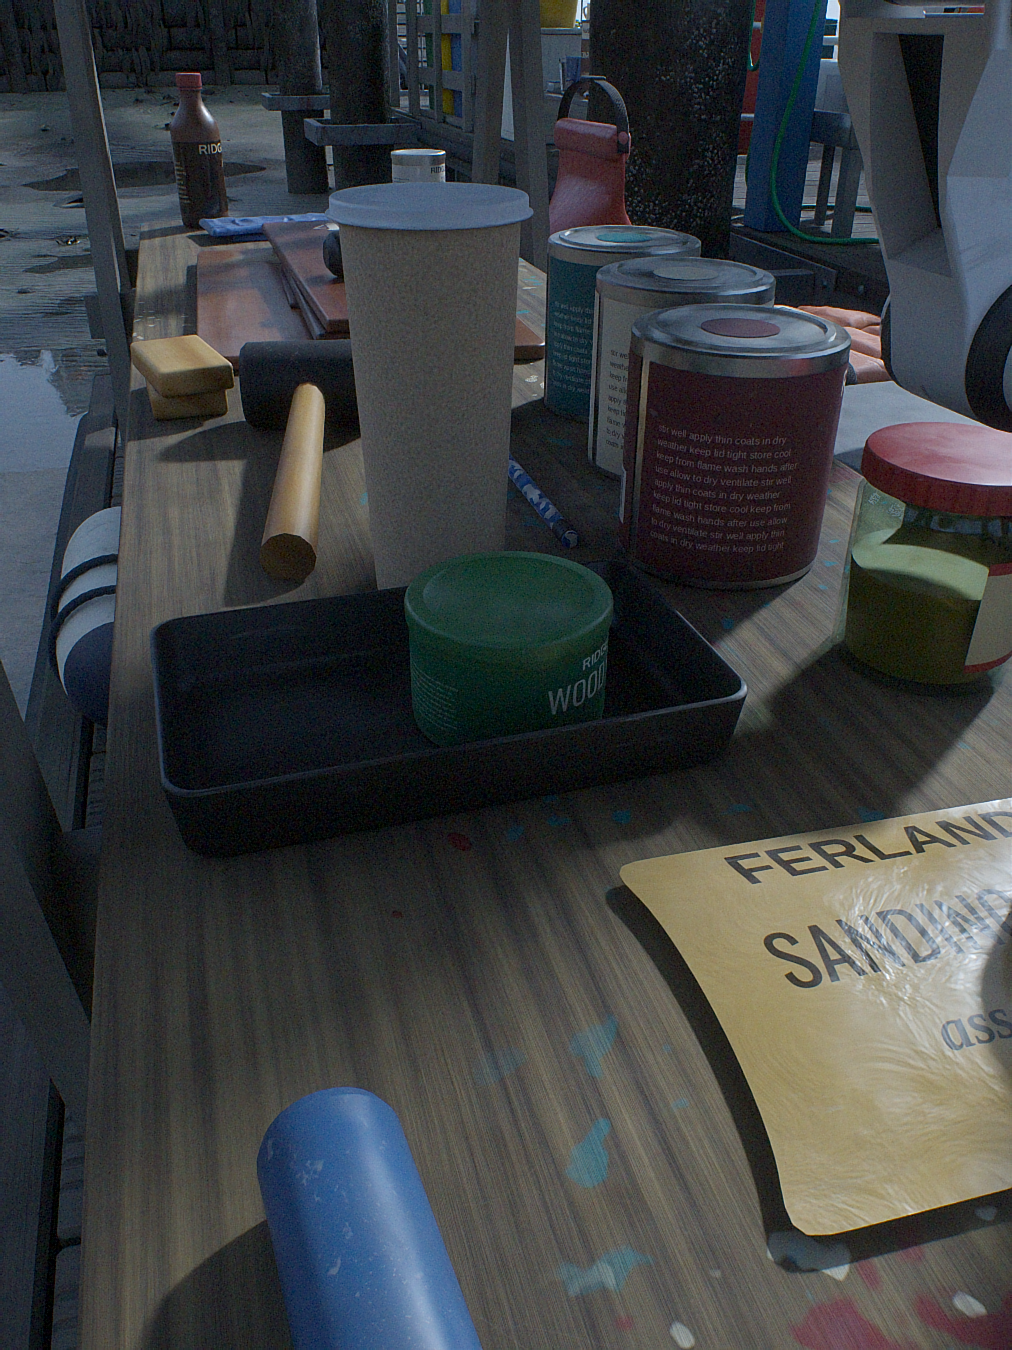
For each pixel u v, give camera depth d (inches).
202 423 31.19
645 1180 10.82
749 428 20.26
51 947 15.77
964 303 35.25
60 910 16.45
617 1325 9.59
